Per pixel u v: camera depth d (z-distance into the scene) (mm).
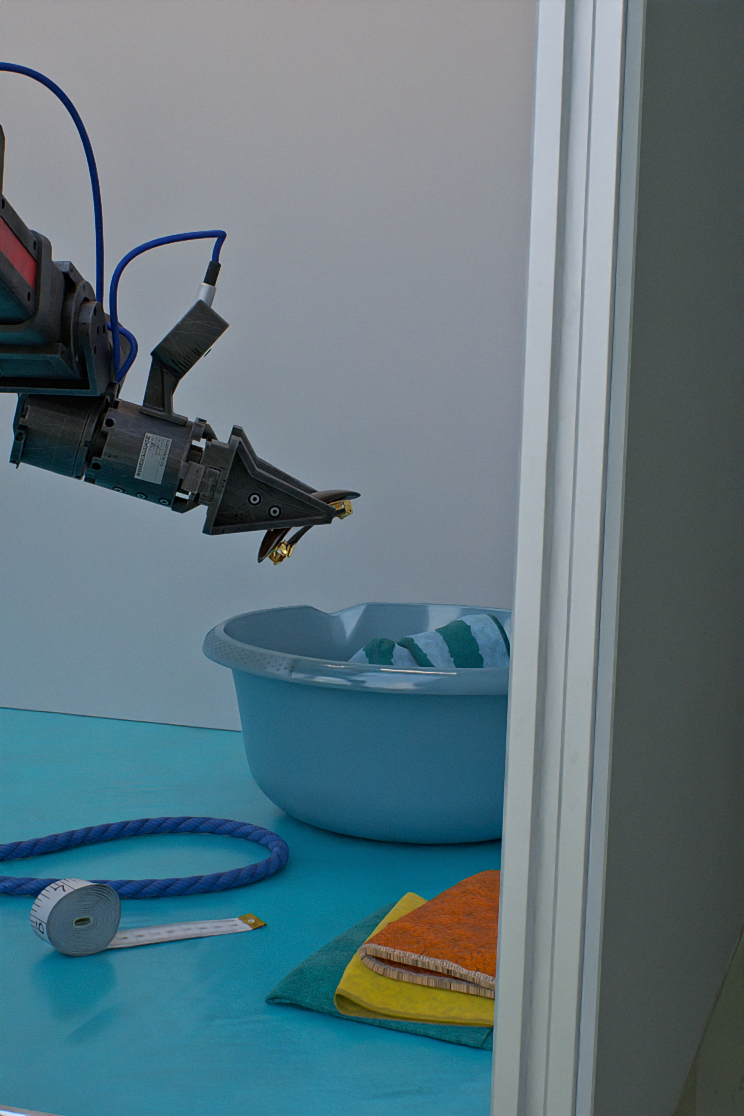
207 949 1048
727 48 789
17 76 1630
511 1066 633
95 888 1030
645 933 720
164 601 1636
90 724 1636
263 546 1160
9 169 1641
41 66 1622
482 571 1548
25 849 1210
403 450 1558
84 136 1089
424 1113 833
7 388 1143
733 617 955
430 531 1558
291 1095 848
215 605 1622
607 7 589
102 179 1615
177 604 1633
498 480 1536
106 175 1614
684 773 803
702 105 725
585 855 619
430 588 1563
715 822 938
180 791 1408
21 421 1150
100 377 1138
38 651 1678
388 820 1246
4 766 1468
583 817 617
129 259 1136
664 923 772
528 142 1502
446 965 944
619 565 606
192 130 1586
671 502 709
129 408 1169
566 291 609
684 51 670
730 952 1065
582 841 618
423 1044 916
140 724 1643
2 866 1195
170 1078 863
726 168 810
